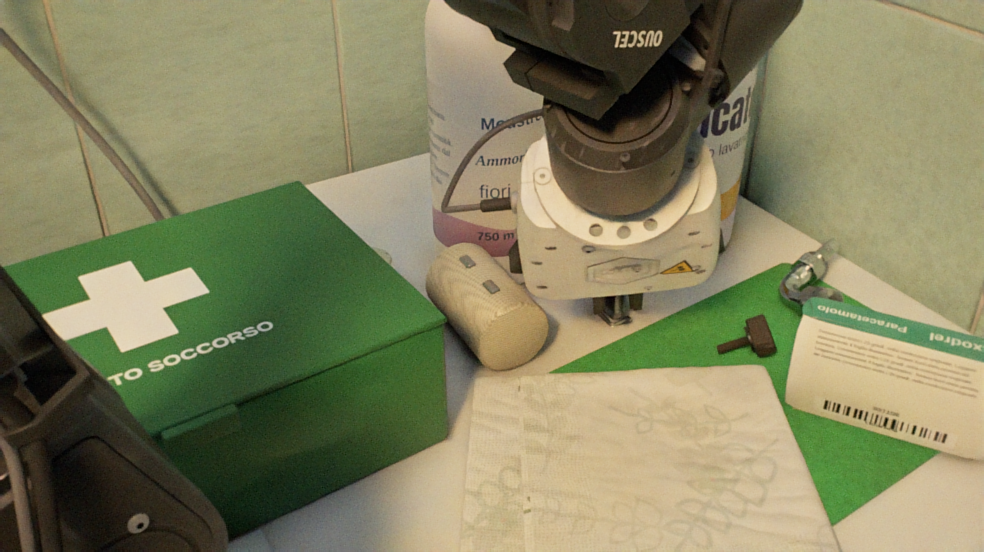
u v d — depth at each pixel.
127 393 0.425
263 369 0.439
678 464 0.490
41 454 0.228
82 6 0.661
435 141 0.590
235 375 0.435
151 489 0.262
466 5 0.343
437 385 0.490
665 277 0.505
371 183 0.752
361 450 0.481
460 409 0.536
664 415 0.521
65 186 0.714
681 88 0.379
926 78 0.588
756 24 0.384
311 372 0.439
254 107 0.762
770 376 0.554
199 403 0.420
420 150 0.864
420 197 0.733
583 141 0.375
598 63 0.322
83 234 0.738
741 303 0.614
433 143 0.594
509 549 0.452
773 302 0.615
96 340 0.456
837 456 0.501
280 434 0.445
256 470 0.447
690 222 0.444
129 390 0.427
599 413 0.522
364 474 0.490
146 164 0.738
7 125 0.672
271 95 0.765
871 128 0.634
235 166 0.778
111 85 0.697
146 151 0.733
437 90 0.567
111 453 0.249
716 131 0.598
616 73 0.332
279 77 0.761
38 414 0.226
